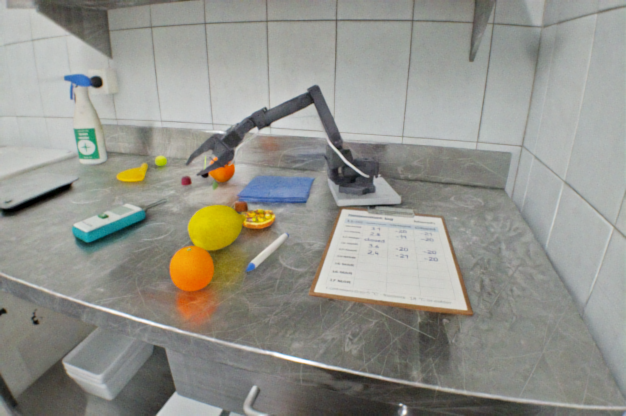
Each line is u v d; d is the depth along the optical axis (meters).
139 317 0.433
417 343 0.406
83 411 0.930
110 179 0.935
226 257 0.577
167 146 1.140
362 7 0.882
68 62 1.166
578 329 0.420
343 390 0.380
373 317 0.449
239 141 0.734
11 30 1.187
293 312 0.455
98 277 0.509
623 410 0.303
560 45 0.678
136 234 0.643
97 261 0.550
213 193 0.851
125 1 0.922
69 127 1.265
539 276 0.537
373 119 0.974
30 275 0.500
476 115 0.903
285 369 0.391
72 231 0.615
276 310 0.457
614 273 0.427
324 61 0.953
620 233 0.428
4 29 1.195
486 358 0.382
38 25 1.147
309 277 0.529
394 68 0.914
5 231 0.628
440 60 0.880
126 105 1.163
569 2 0.633
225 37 0.997
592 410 0.311
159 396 1.013
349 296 0.482
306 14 0.921
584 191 0.541
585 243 0.519
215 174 0.890
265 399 0.462
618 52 0.454
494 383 0.349
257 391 0.452
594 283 0.479
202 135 1.093
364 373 0.366
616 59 0.460
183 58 1.052
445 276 0.530
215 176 0.893
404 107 0.942
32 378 1.043
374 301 0.472
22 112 1.308
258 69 1.006
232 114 1.076
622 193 0.430
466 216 0.752
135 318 0.432
